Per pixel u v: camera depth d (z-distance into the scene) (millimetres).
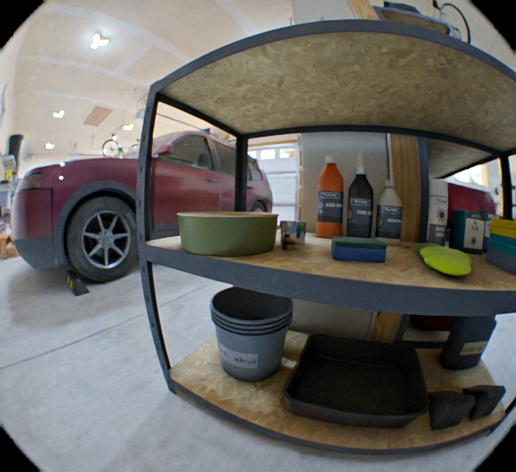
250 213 497
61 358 425
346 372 493
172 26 1432
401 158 520
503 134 178
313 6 497
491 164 2393
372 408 329
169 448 269
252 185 3334
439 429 157
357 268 264
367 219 495
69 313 749
